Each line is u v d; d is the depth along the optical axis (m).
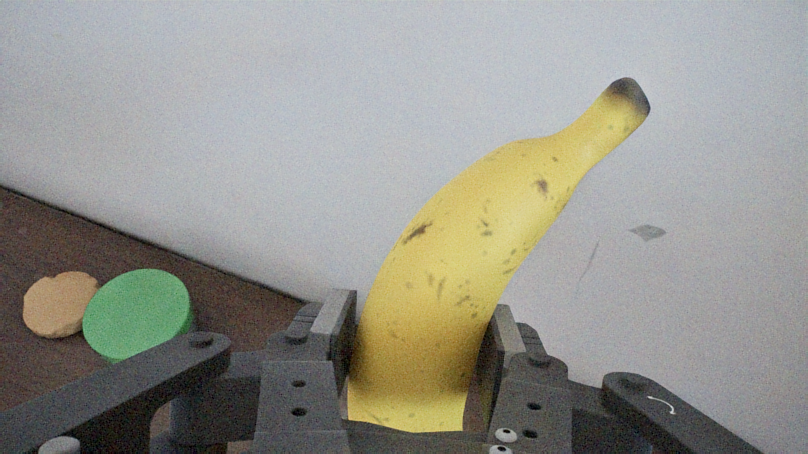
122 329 0.353
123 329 0.353
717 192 0.224
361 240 0.342
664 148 0.218
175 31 0.269
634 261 0.270
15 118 0.388
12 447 0.083
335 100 0.264
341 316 0.147
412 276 0.139
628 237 0.260
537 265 0.298
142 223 0.436
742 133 0.202
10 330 0.402
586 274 0.289
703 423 0.109
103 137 0.364
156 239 0.448
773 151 0.203
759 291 0.254
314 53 0.248
